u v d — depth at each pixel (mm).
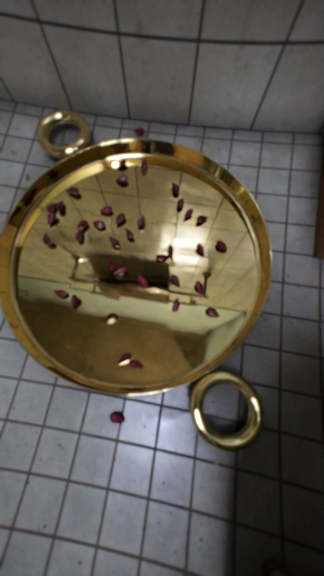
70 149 398
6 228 373
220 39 332
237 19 315
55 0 332
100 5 326
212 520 292
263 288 345
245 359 335
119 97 418
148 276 370
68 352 344
